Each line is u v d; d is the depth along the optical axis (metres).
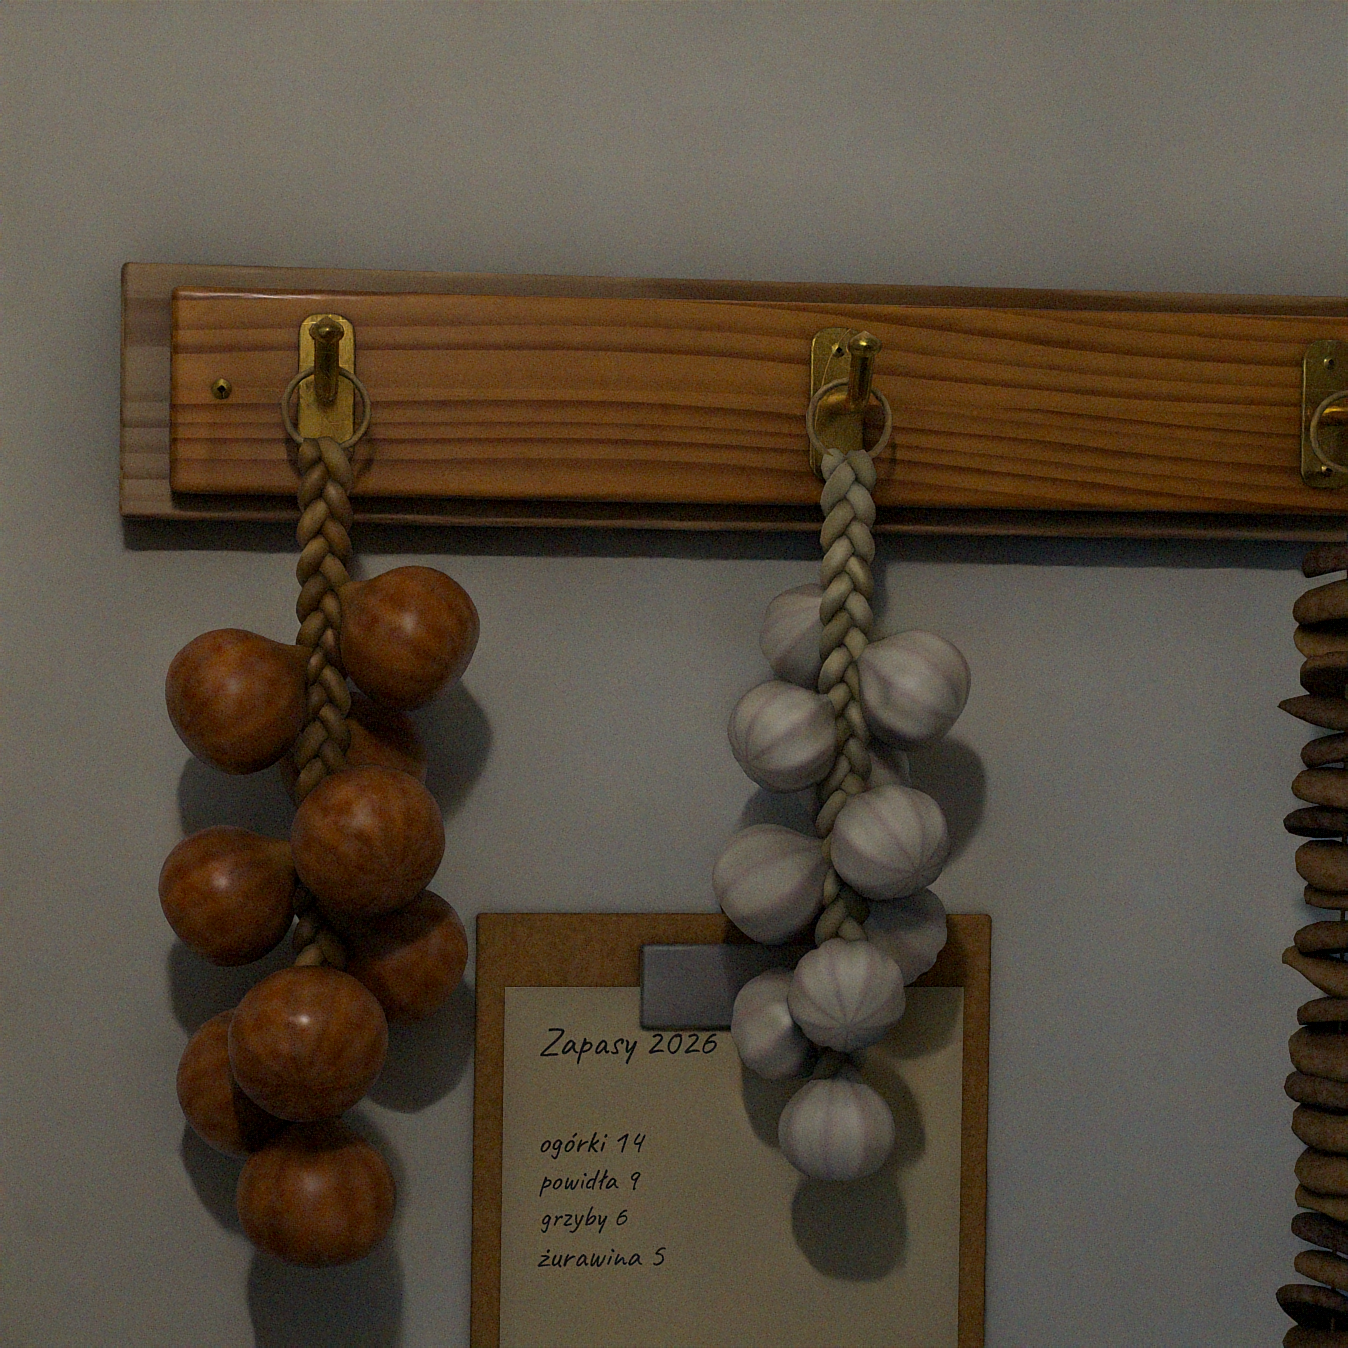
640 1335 1.205
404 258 1.187
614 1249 1.203
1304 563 1.159
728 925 1.206
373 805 1.058
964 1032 1.219
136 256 1.175
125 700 1.179
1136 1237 1.236
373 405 1.139
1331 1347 1.156
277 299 1.134
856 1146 1.118
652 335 1.151
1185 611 1.230
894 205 1.210
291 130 1.180
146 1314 1.188
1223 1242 1.240
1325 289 1.233
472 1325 1.199
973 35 1.212
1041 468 1.171
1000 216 1.216
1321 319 1.184
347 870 1.058
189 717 1.074
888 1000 1.094
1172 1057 1.235
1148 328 1.175
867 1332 1.216
